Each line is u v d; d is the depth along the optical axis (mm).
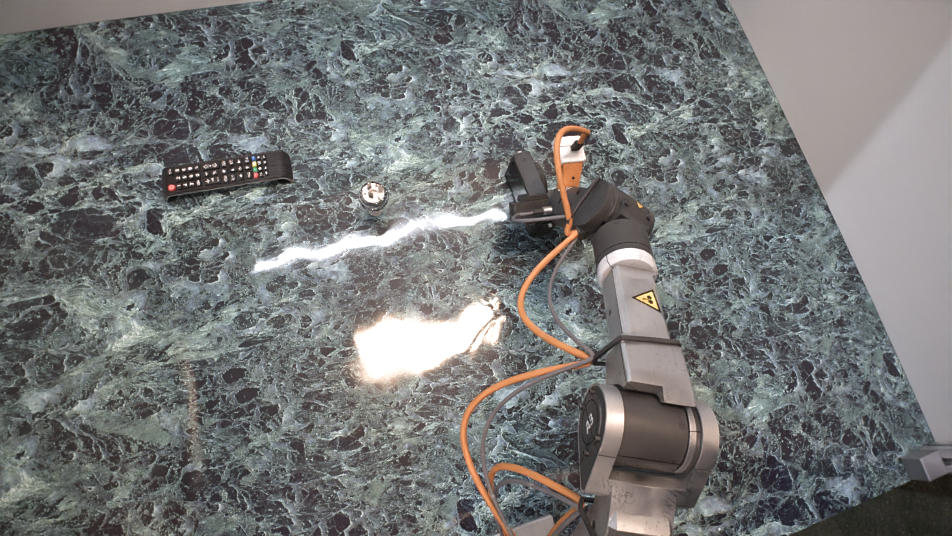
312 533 647
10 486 609
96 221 714
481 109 862
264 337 706
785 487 757
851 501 767
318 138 802
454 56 885
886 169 799
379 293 748
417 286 759
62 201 715
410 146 823
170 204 738
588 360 445
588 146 874
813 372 819
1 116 735
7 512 601
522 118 870
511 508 692
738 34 1003
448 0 917
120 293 693
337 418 691
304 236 755
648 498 384
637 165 878
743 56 989
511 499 695
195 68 804
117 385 660
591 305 793
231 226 742
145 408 657
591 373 762
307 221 762
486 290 774
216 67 810
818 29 854
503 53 902
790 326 836
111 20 806
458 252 784
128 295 693
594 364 447
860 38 790
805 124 923
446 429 708
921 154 743
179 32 818
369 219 777
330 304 732
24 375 646
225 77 808
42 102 751
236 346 697
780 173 921
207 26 829
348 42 860
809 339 834
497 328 760
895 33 738
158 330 687
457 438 707
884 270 840
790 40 911
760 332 824
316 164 789
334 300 735
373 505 667
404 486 679
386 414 702
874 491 777
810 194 919
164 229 726
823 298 861
